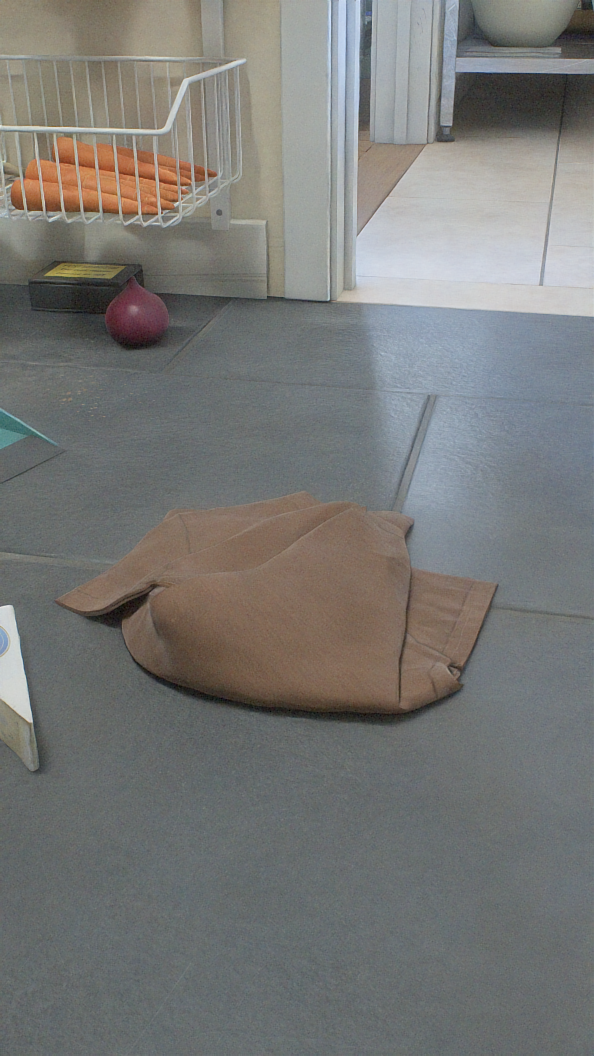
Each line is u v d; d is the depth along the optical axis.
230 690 0.656
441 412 1.073
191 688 0.684
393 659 0.669
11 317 1.360
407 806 0.588
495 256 1.593
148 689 0.683
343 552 0.745
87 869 0.551
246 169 1.355
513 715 0.656
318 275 1.384
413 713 0.659
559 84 3.429
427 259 1.582
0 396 1.123
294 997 0.483
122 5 1.295
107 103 1.355
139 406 1.095
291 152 1.318
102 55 1.329
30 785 0.607
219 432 1.035
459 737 0.638
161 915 0.525
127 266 1.406
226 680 0.654
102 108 1.360
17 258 1.469
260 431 1.036
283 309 1.381
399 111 2.429
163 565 0.746
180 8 1.282
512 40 2.564
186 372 1.186
